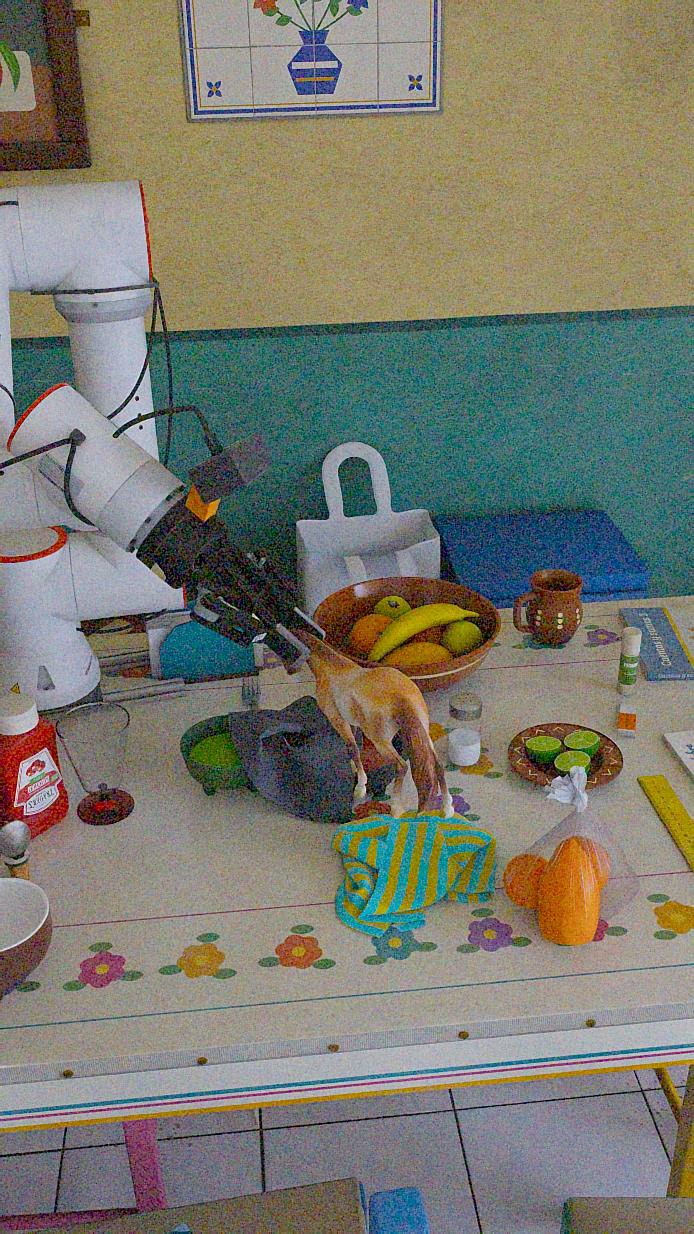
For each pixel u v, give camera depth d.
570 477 2.394
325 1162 1.784
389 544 2.284
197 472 0.937
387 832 1.269
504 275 2.179
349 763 1.310
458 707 1.369
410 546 2.152
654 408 2.339
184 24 1.919
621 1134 1.815
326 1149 1.804
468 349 2.241
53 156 1.978
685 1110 1.473
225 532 0.994
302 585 2.196
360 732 1.348
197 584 0.976
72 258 1.291
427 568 2.199
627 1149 1.791
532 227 2.142
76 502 0.983
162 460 2.288
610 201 2.133
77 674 1.512
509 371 2.271
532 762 1.400
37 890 1.134
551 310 2.220
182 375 2.210
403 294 2.177
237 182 2.052
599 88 2.037
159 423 2.251
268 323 2.178
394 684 0.906
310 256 2.127
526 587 2.128
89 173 2.021
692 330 2.268
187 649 1.570
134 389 1.286
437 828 1.257
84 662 1.525
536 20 1.975
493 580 2.122
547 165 2.091
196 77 1.959
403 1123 1.842
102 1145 1.821
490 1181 1.748
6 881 1.147
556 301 2.213
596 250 2.174
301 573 2.199
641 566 2.159
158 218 2.068
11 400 1.152
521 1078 1.105
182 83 1.967
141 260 1.310
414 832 1.257
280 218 2.089
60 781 1.317
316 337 2.200
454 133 2.049
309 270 2.139
